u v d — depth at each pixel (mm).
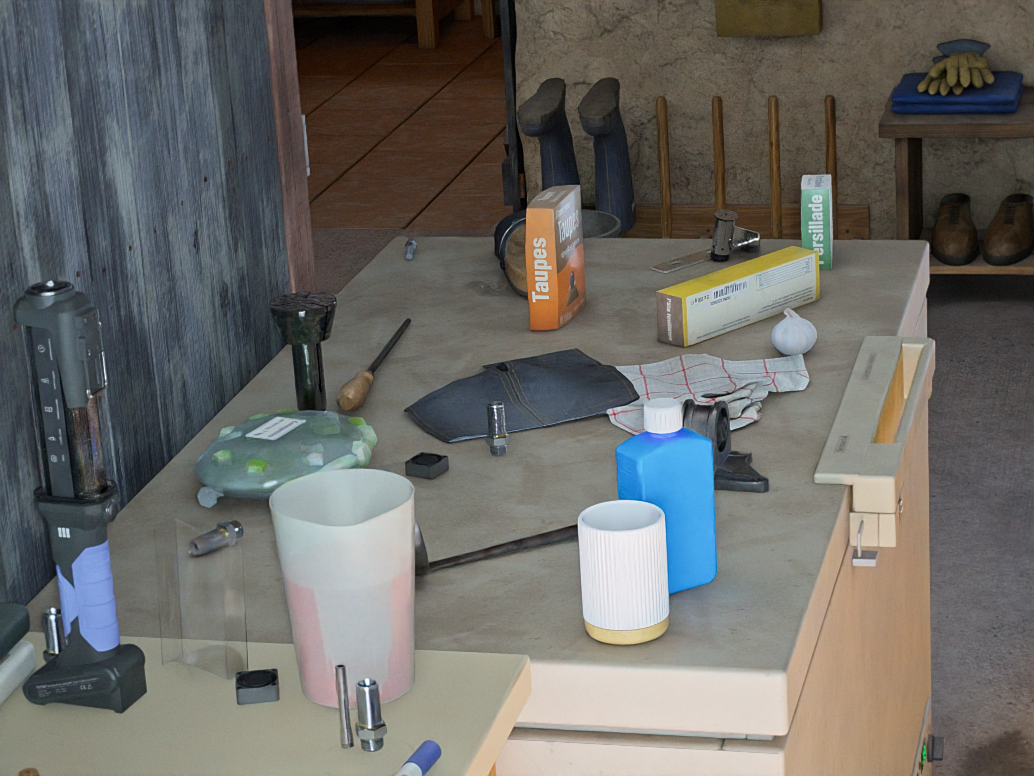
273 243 3344
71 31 2721
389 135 7844
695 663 2227
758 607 2329
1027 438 5119
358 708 2012
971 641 4261
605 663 2240
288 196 3380
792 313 2971
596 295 3245
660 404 2326
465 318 3188
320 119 8104
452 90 8376
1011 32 5954
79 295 2023
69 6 2715
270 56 3315
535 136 5943
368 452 2675
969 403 5327
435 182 7283
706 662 2228
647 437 2332
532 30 6221
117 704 2107
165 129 2977
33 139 2637
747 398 2821
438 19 9103
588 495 2610
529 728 2292
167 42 2978
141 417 2927
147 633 2356
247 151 3244
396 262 3437
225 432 2716
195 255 3076
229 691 2137
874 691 2902
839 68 6072
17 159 2602
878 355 2928
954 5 5965
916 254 3328
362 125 7994
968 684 4113
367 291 3321
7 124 2578
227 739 2054
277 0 3324
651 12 6134
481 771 2024
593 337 3087
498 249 3352
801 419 2779
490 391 2889
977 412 5275
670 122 6212
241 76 3218
